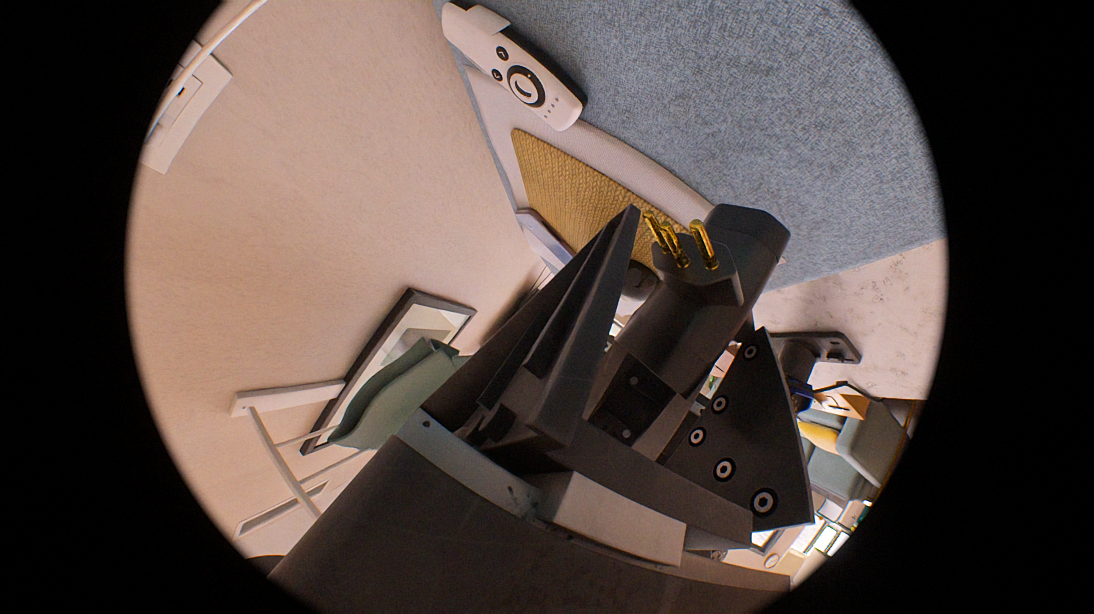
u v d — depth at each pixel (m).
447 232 0.585
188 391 0.172
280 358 0.330
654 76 0.100
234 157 0.152
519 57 0.123
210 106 0.107
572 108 0.136
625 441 0.144
